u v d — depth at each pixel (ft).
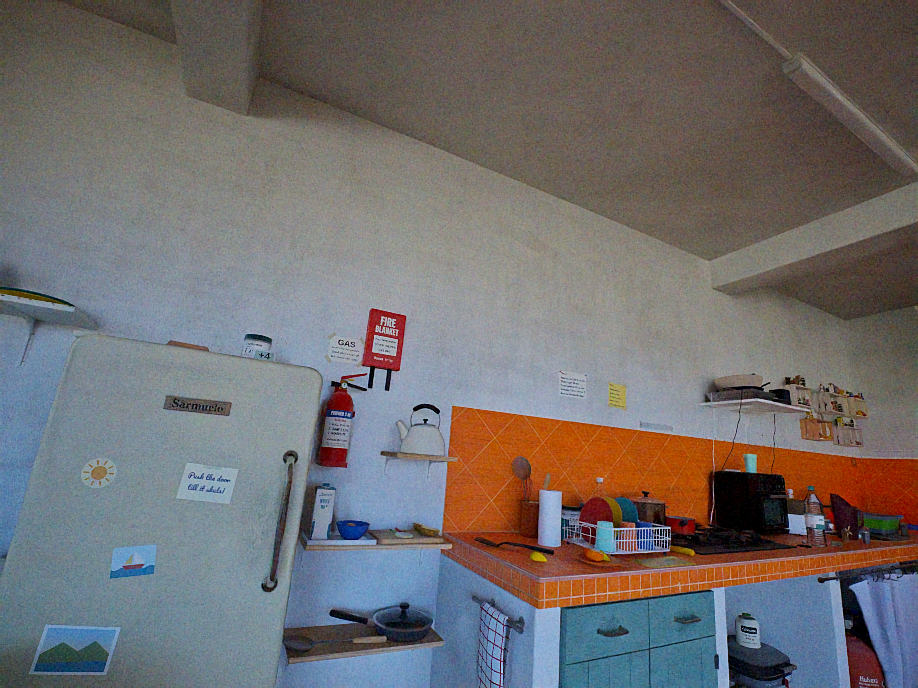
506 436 7.144
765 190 8.136
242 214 5.968
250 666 3.267
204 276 5.583
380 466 6.123
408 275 6.969
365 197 6.906
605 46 5.590
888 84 5.676
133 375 3.321
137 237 5.315
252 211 6.040
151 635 3.034
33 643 2.737
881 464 12.298
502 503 6.852
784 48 5.360
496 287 7.733
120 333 5.030
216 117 6.074
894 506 11.847
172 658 3.060
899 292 11.848
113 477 3.129
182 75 5.619
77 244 5.006
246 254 5.883
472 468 6.740
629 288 9.401
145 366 3.370
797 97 6.051
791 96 6.046
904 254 9.877
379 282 6.710
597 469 7.889
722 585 5.376
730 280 10.445
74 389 3.131
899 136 6.523
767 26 5.111
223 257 5.738
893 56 5.282
